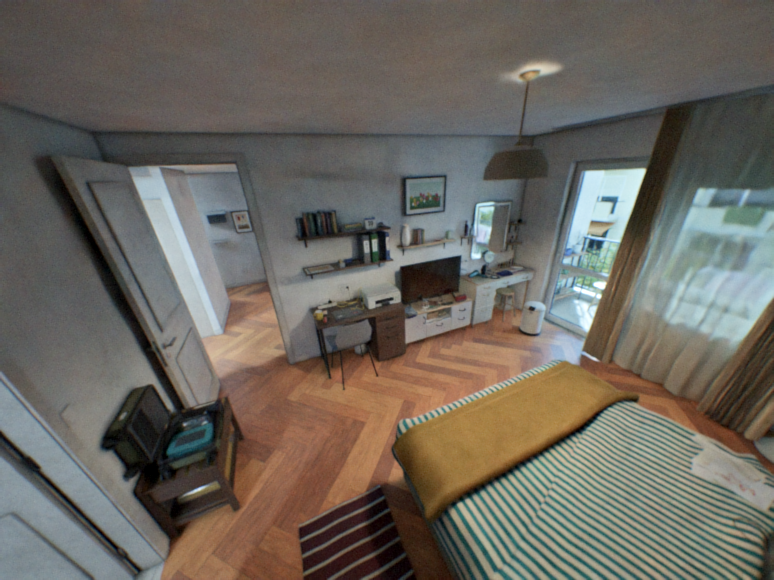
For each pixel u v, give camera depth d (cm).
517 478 147.6
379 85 135.7
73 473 127.0
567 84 151.2
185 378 229.5
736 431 228.4
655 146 233.0
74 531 134.6
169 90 127.0
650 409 256.4
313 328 342.4
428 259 373.9
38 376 118.1
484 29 88.2
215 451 175.6
